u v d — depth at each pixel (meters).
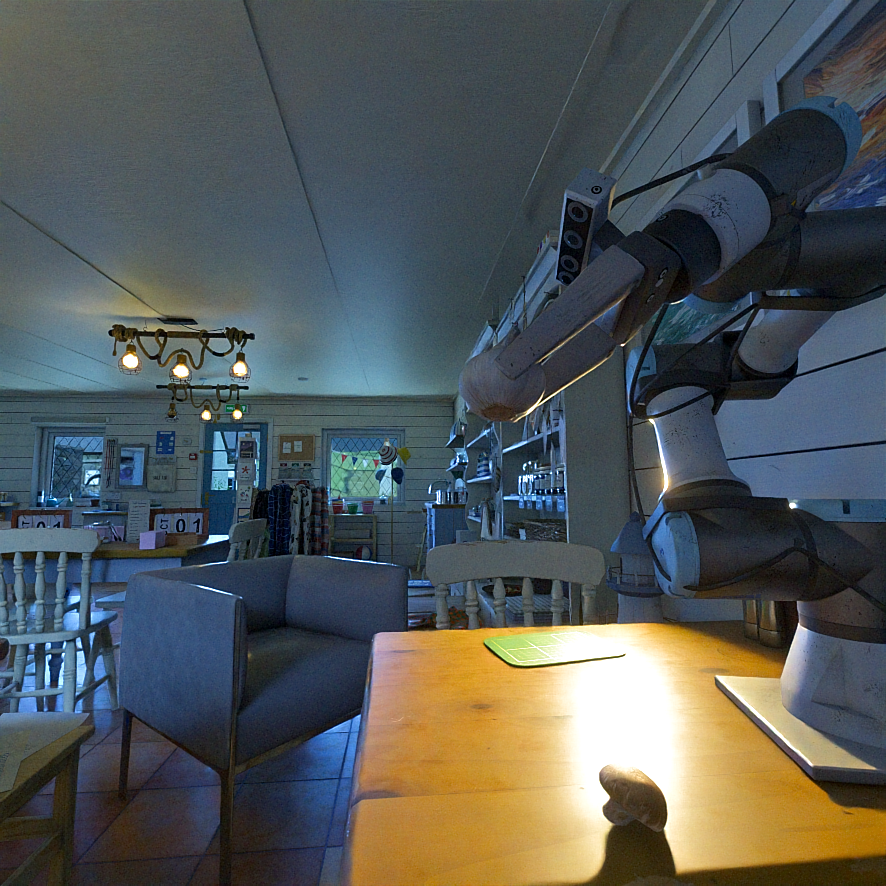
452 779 0.381
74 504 6.536
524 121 1.592
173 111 1.545
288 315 3.446
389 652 0.691
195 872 1.268
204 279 2.829
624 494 1.641
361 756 0.418
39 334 3.875
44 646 2.261
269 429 6.727
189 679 1.330
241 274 2.762
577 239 0.339
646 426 1.544
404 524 6.767
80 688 2.050
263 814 1.497
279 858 1.314
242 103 1.513
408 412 6.942
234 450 6.679
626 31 1.274
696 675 0.597
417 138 1.670
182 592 1.411
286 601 1.944
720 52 1.194
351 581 1.816
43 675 2.233
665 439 0.556
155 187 1.944
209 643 1.289
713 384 0.566
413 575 5.969
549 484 1.892
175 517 2.543
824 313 0.459
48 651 2.537
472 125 1.609
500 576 1.228
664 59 1.359
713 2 1.175
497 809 0.344
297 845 1.363
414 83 1.439
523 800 0.354
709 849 0.304
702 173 0.326
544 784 0.374
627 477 1.648
